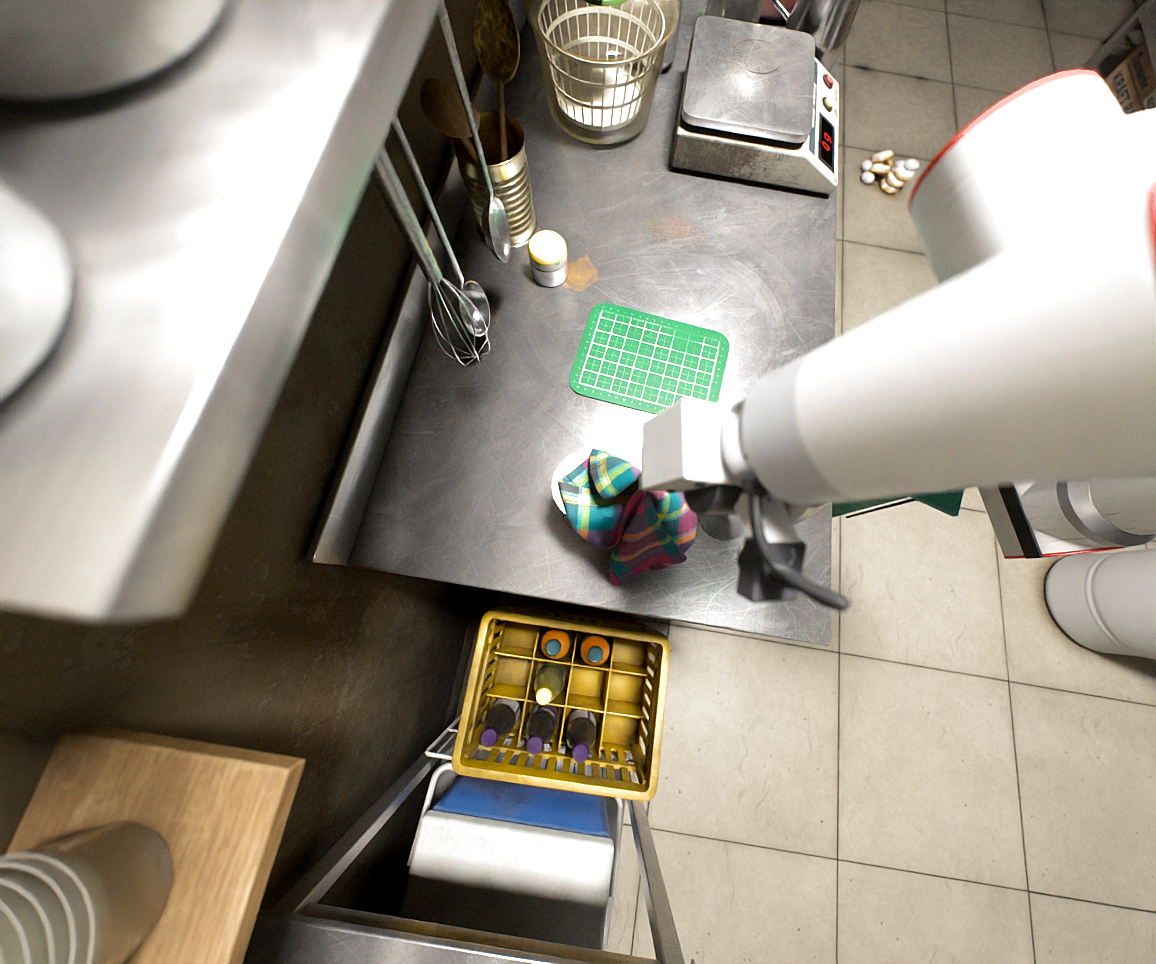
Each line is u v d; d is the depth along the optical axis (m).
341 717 0.615
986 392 0.118
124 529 0.097
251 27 0.143
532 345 0.634
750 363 0.645
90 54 0.120
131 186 0.123
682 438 0.226
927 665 1.353
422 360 0.618
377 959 0.472
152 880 0.233
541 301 0.656
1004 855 1.222
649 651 1.013
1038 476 0.128
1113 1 2.366
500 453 0.586
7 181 0.121
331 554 0.499
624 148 0.750
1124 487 0.439
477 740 0.860
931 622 1.390
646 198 0.722
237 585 0.392
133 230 0.119
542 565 0.548
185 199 0.123
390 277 0.551
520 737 0.899
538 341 0.637
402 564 0.540
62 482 0.099
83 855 0.216
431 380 0.611
